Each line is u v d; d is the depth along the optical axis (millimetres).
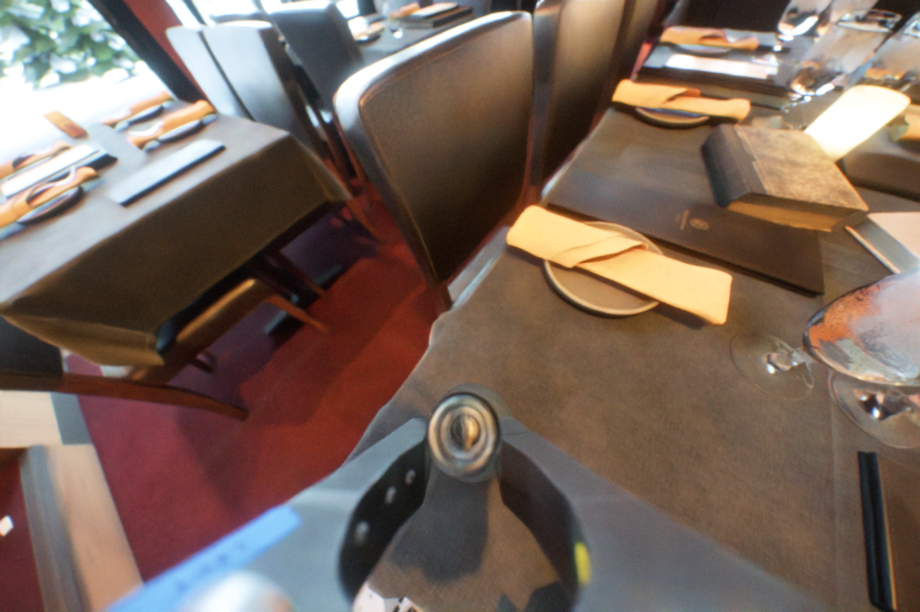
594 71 603
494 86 377
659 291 253
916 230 267
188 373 1120
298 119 790
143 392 644
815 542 166
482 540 186
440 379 255
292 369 1080
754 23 1218
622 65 800
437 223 415
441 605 170
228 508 827
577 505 51
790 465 190
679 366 239
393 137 286
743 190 310
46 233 505
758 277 278
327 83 996
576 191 376
